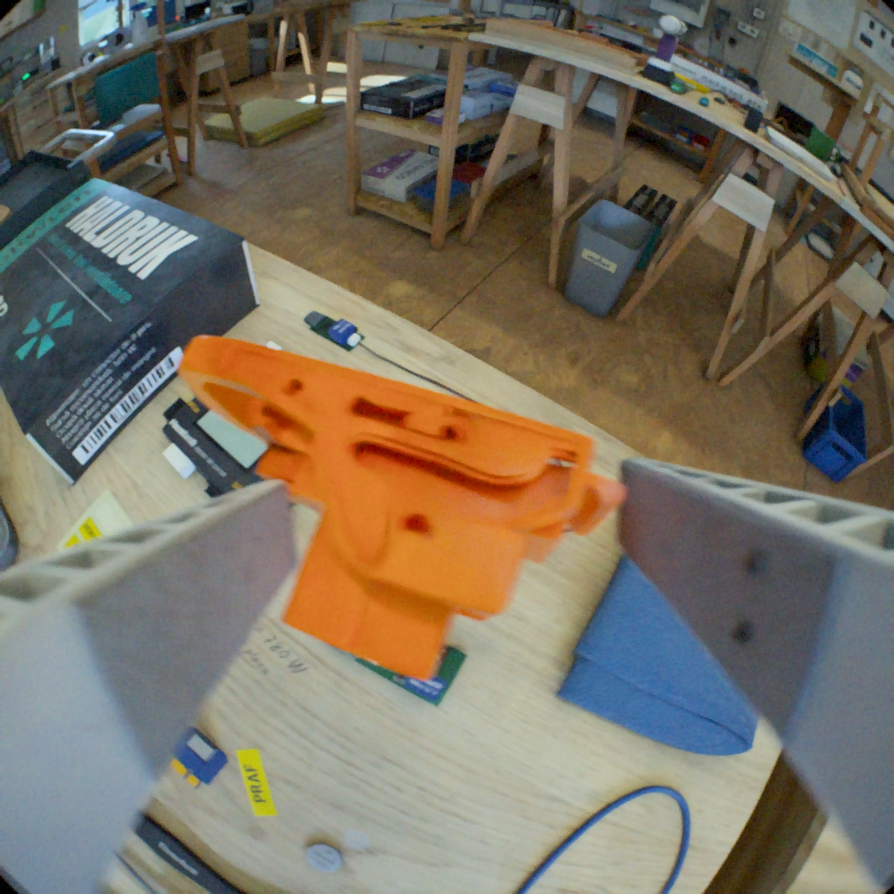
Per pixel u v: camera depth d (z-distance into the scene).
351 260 1.499
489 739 0.226
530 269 1.560
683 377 1.379
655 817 0.199
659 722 0.223
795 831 0.187
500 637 0.257
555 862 0.185
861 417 1.208
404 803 0.202
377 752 0.216
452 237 1.615
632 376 1.351
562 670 0.249
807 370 1.504
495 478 0.089
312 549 0.095
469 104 1.254
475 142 1.674
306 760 0.209
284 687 0.229
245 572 0.071
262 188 1.744
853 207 0.656
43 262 0.295
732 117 0.786
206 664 0.053
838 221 1.168
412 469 0.097
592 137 2.417
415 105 1.218
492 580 0.071
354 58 1.089
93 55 0.990
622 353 1.396
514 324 1.405
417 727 0.226
